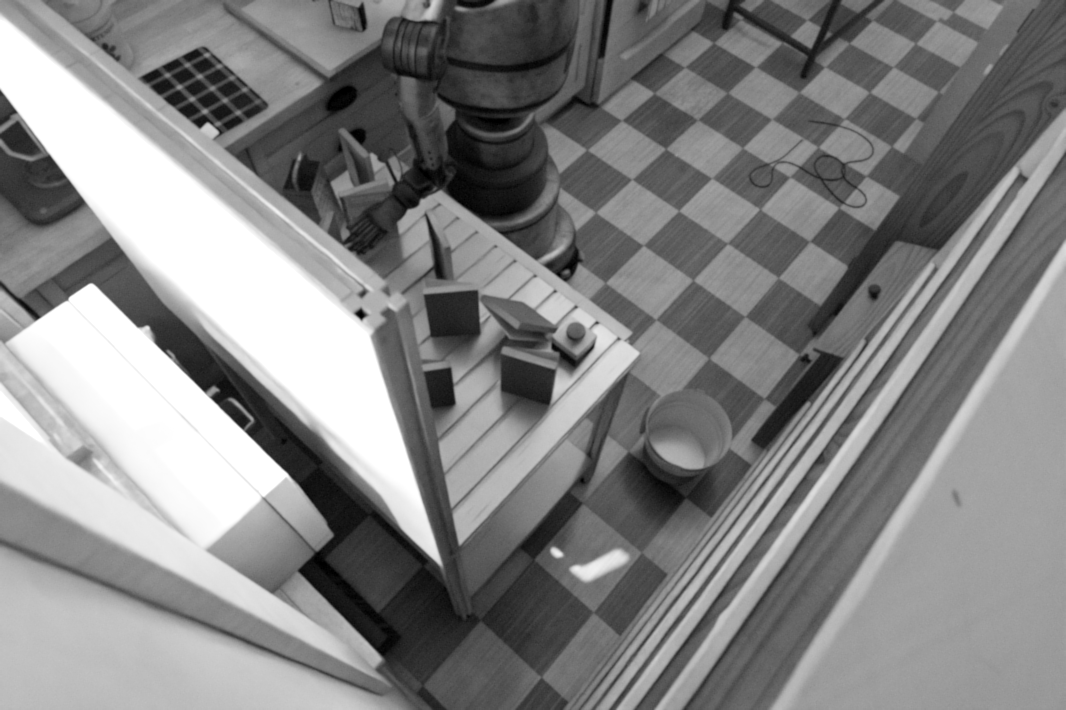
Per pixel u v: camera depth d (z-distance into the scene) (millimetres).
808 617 556
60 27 731
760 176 2939
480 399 1513
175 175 662
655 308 2609
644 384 2461
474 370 1534
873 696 273
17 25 730
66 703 209
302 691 567
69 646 246
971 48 3400
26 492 271
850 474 614
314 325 688
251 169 1843
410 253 1668
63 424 1008
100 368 1064
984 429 329
